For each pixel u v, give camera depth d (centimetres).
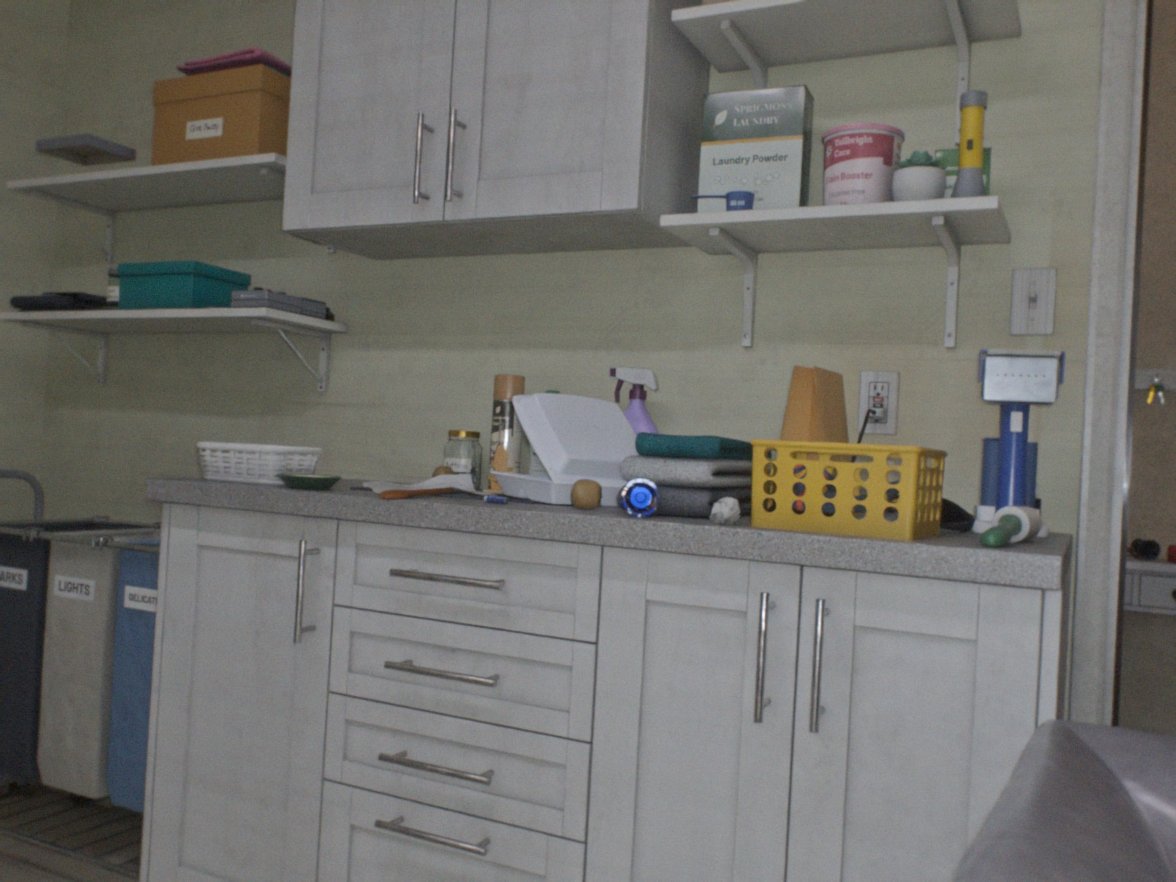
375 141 201.5
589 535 144.6
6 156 275.6
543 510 151.6
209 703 182.1
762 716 132.7
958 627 126.2
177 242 267.6
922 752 128.2
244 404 255.1
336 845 167.4
